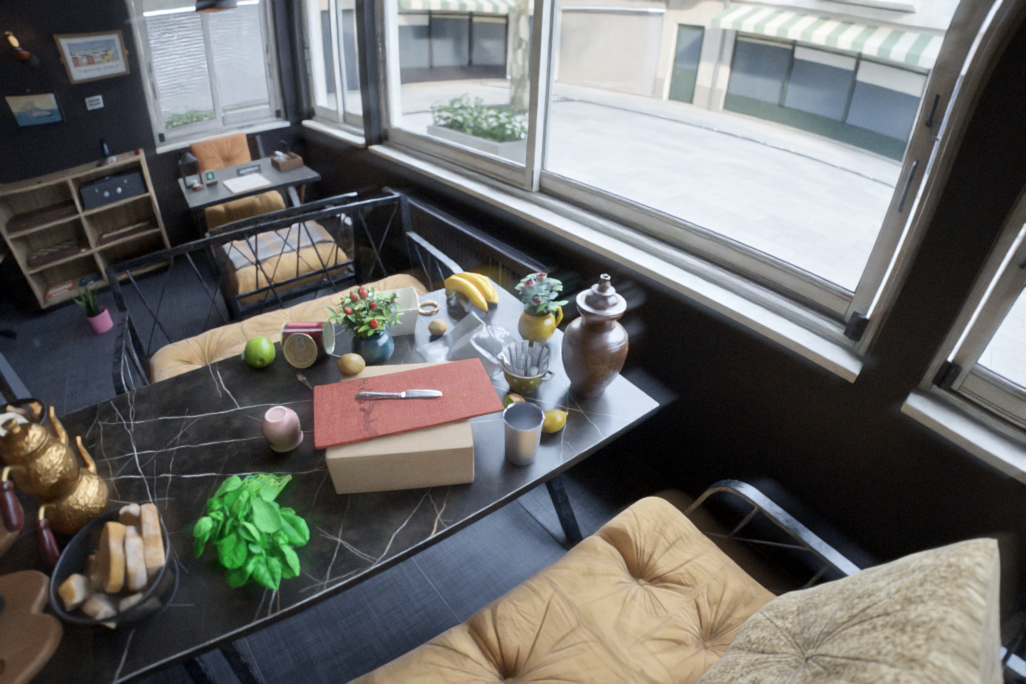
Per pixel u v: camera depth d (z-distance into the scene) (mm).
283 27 3023
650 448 1686
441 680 748
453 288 1355
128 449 839
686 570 964
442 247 2104
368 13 2184
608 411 1032
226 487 720
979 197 666
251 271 2054
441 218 2023
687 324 1367
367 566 701
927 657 403
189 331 2438
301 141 3587
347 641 1193
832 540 1174
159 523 625
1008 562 776
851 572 784
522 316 1192
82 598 505
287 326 1111
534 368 1008
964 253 722
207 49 2792
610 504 1660
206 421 935
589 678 768
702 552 996
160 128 2843
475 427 977
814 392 1106
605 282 929
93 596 507
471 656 796
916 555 586
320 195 3728
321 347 1112
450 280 1344
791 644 633
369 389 889
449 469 817
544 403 1047
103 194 2502
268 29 3037
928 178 773
